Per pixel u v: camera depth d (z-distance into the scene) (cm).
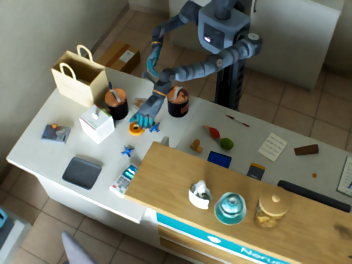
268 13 280.0
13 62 252.9
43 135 213.4
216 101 272.1
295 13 269.2
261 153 207.2
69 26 300.8
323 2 253.9
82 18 313.9
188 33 330.7
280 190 143.1
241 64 235.3
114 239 262.0
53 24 280.0
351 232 149.5
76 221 268.6
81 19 313.0
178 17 230.1
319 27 269.0
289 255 145.7
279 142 210.6
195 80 333.3
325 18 260.6
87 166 204.4
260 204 140.8
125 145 211.5
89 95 212.5
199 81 332.7
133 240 261.6
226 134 214.5
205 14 196.9
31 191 280.4
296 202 157.6
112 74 237.6
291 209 156.0
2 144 271.3
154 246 258.1
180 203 158.4
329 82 332.4
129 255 256.0
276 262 185.8
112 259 254.4
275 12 276.5
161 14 372.9
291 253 146.1
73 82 211.4
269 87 329.1
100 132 207.3
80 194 196.6
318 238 148.9
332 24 261.6
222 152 208.7
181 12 206.5
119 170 203.7
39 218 269.3
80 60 220.3
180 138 213.5
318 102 320.8
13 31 240.9
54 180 200.7
